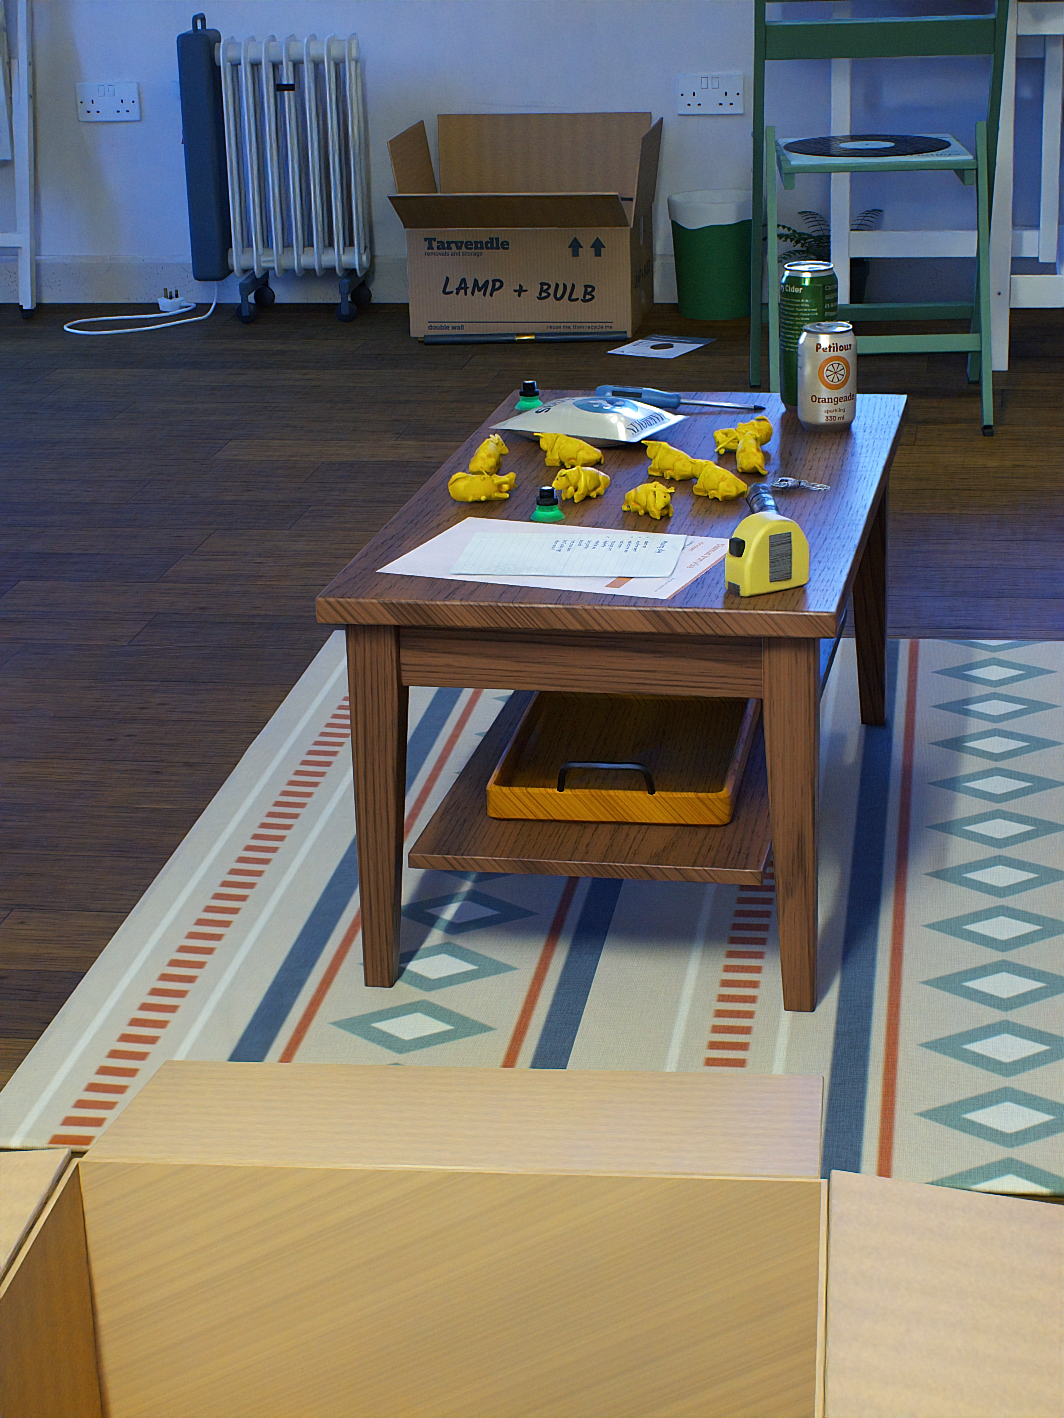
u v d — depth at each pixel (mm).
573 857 2604
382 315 6041
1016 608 3814
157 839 3079
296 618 3875
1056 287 5241
